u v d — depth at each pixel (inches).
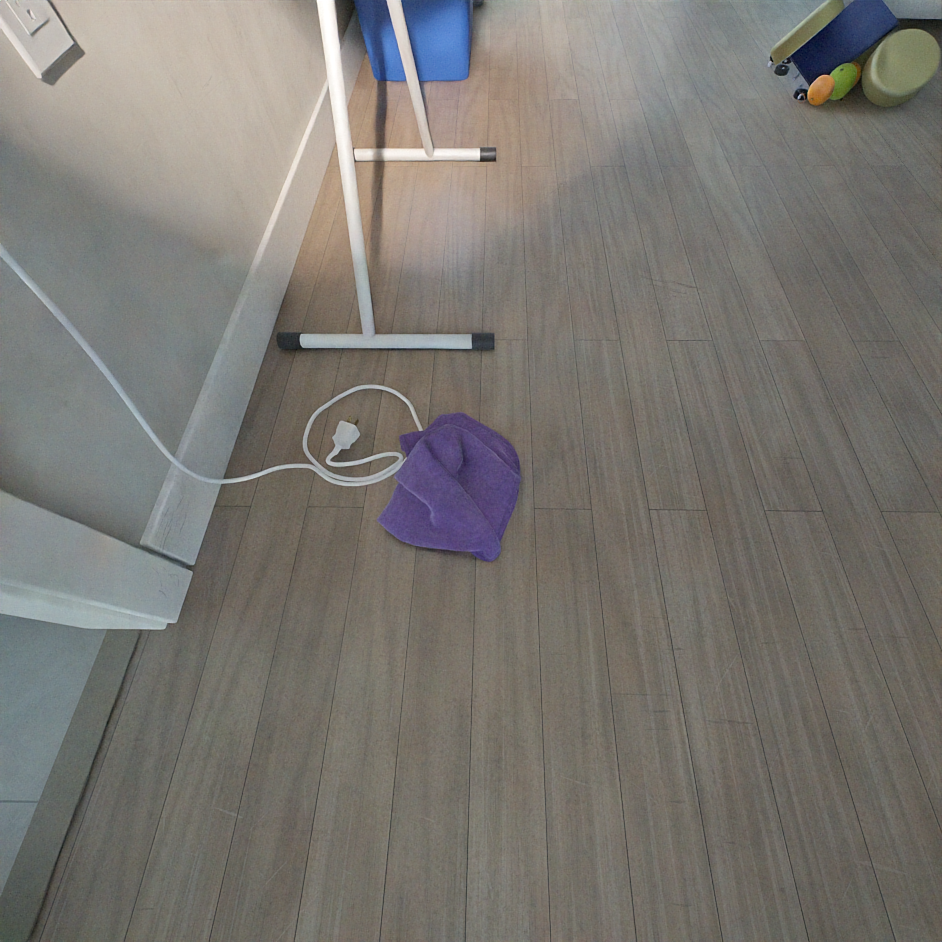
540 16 56.74
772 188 38.51
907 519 23.94
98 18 17.75
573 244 35.14
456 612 21.83
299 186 34.90
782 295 32.21
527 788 18.45
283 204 32.30
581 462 25.78
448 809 18.14
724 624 21.46
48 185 15.82
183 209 22.64
